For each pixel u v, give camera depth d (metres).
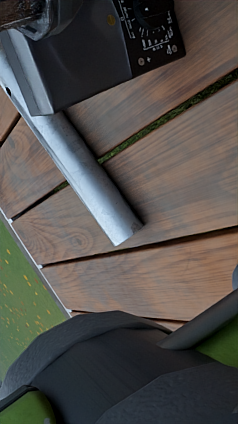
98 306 0.816
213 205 0.409
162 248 0.524
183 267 0.510
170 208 0.465
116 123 0.455
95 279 0.749
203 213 0.427
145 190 0.483
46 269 0.943
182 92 0.359
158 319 0.661
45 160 0.640
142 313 0.677
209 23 0.299
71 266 0.806
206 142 0.370
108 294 0.742
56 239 0.789
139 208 0.513
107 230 0.506
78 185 0.501
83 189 0.500
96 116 0.476
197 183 0.409
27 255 1.957
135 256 0.587
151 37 0.303
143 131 1.264
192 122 0.369
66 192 0.644
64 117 0.508
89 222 0.640
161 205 0.475
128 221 0.500
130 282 0.646
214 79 0.327
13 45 0.253
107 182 0.504
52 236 0.796
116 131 0.463
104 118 0.466
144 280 0.607
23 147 0.676
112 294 0.728
